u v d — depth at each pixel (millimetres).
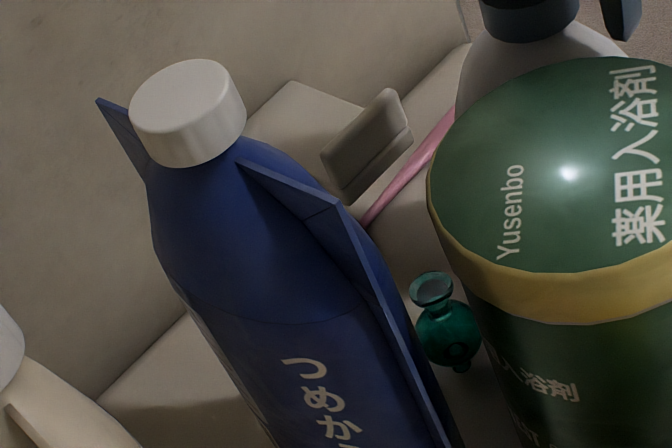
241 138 378
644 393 395
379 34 651
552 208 372
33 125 514
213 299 394
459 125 412
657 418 406
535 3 435
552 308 364
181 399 568
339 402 407
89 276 566
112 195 559
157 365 588
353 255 357
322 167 556
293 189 351
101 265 569
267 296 377
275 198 366
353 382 398
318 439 436
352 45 639
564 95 406
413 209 608
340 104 584
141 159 424
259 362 407
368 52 650
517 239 368
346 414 412
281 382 412
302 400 415
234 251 372
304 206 355
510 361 410
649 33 1470
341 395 404
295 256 367
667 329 375
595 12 1531
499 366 427
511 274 361
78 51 517
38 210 532
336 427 422
